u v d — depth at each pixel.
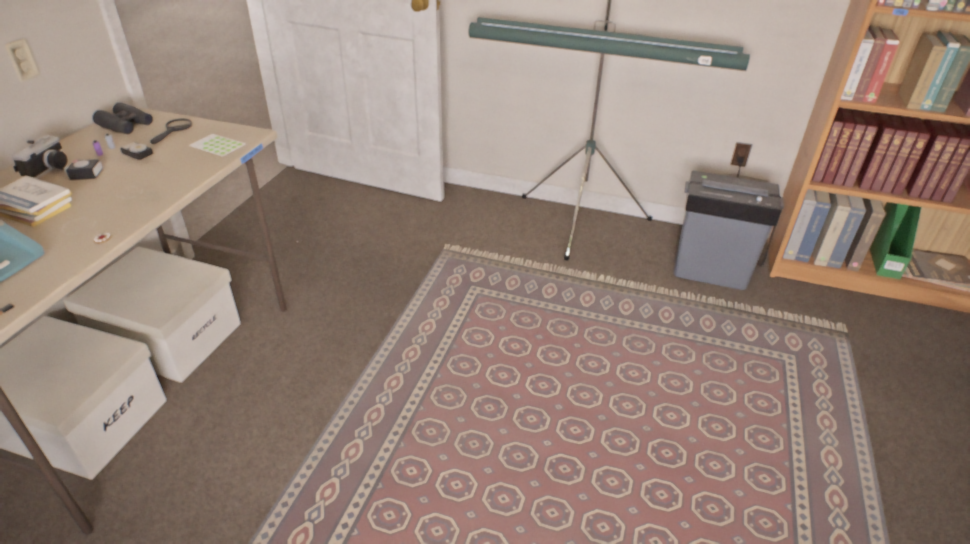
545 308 2.555
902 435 2.085
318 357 2.322
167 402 2.140
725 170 2.876
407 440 2.027
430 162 3.083
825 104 2.396
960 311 2.597
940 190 2.373
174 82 4.427
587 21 2.687
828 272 2.672
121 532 1.765
